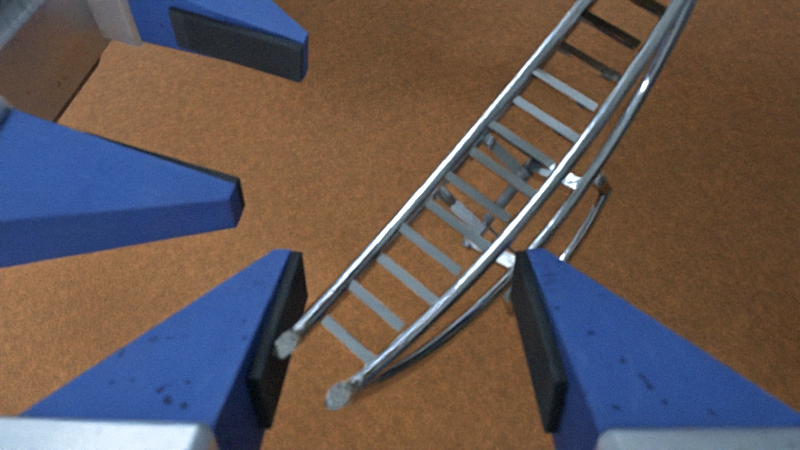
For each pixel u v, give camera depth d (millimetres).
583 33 285
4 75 102
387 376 83
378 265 233
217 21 114
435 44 293
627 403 61
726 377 64
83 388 65
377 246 91
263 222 250
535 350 79
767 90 256
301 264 97
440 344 96
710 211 229
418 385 207
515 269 95
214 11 113
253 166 266
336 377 212
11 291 246
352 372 212
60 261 251
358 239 240
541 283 85
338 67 292
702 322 207
